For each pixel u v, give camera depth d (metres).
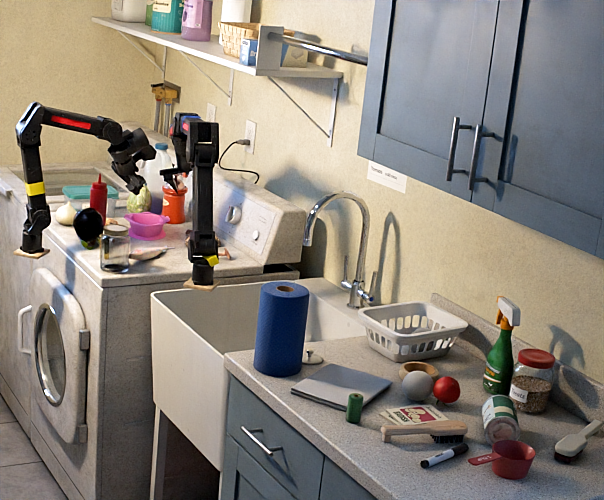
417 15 2.289
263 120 3.566
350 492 2.095
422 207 2.835
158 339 2.947
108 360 3.015
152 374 3.107
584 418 2.318
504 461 2.009
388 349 2.626
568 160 1.923
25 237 3.016
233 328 3.154
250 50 3.025
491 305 2.613
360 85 3.052
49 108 2.935
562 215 1.936
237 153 3.746
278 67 3.004
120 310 2.985
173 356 2.864
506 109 2.050
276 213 3.193
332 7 3.153
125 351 3.035
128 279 2.968
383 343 2.662
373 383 2.377
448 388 2.301
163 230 3.431
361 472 2.016
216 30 3.834
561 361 2.398
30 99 4.112
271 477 2.385
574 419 2.323
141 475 3.198
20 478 3.512
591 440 2.223
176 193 3.482
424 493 1.941
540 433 2.238
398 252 2.943
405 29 2.331
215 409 2.660
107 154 4.362
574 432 2.256
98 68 4.222
